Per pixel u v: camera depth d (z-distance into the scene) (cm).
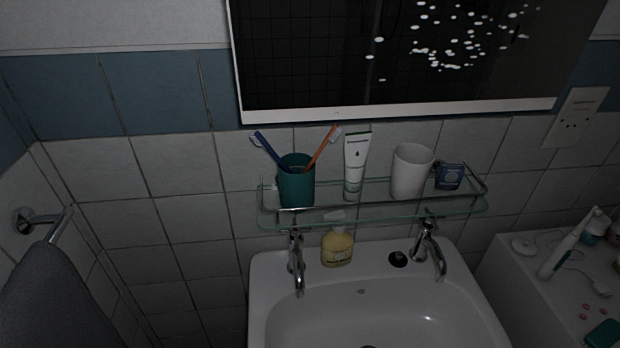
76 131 57.9
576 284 75.7
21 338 40.6
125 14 47.8
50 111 55.0
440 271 70.0
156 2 47.3
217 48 51.9
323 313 82.3
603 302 72.1
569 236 68.1
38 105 54.1
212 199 71.7
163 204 70.9
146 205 70.5
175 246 79.7
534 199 85.2
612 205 91.5
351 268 79.8
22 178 54.7
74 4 46.2
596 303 71.9
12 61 49.5
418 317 83.6
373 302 83.1
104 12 47.3
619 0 55.3
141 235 75.9
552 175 80.3
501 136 70.6
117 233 74.6
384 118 64.1
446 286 78.1
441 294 79.9
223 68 54.2
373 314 84.0
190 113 58.5
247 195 72.2
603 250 83.5
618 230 81.7
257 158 66.4
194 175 67.1
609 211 92.8
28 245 55.0
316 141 65.5
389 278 78.6
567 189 84.4
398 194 64.3
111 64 51.6
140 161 63.4
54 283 47.8
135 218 72.4
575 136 71.8
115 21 48.2
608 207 91.6
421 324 82.6
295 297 76.1
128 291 88.6
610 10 56.2
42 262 46.7
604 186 85.5
